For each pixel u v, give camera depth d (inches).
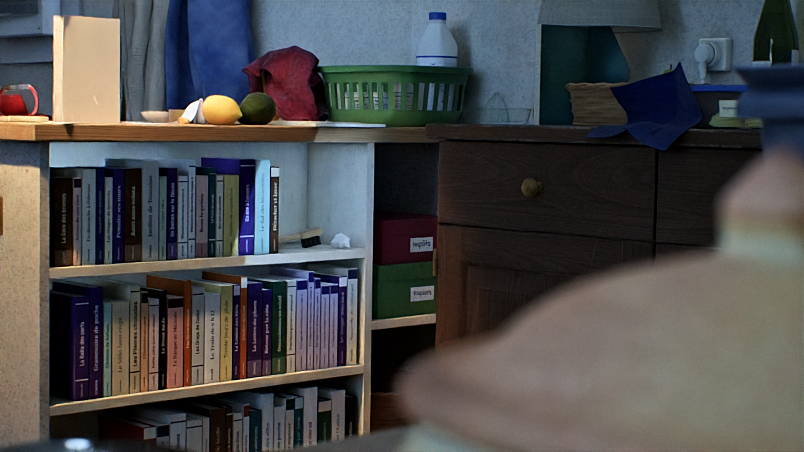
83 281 114.16
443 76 128.26
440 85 129.97
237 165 115.04
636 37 120.77
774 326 6.99
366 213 123.40
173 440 112.17
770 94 23.66
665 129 95.36
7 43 190.33
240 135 112.84
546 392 7.18
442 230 111.23
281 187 126.74
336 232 126.11
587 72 110.25
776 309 7.12
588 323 7.47
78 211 105.39
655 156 97.24
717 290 7.40
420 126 127.89
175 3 153.65
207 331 113.68
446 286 111.15
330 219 126.59
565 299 7.99
